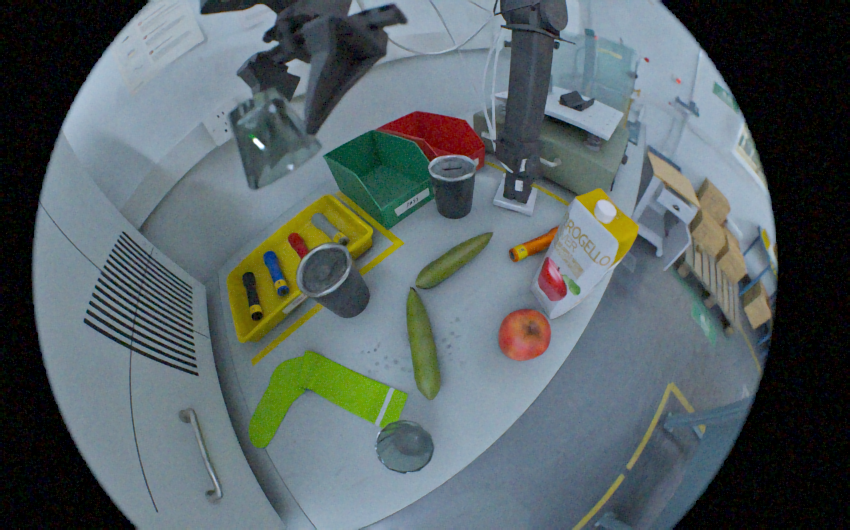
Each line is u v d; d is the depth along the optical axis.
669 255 0.760
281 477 0.222
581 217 0.168
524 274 0.343
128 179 0.213
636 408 0.594
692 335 0.596
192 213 0.405
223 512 0.097
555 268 0.234
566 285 0.222
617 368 0.757
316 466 0.234
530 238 0.378
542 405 0.800
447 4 0.382
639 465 0.391
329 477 0.223
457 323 0.324
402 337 0.329
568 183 0.392
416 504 0.650
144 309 0.207
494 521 0.520
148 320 0.206
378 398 0.283
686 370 0.520
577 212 0.171
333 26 0.071
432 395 0.244
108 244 0.149
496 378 0.269
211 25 0.138
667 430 0.407
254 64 0.102
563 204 0.407
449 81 0.645
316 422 0.275
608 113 0.326
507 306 0.321
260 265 0.481
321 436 0.261
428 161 0.427
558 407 0.769
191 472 0.111
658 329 0.750
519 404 0.241
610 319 0.906
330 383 0.305
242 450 0.229
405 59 0.500
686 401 0.418
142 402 0.114
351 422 0.270
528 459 0.673
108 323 0.112
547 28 0.136
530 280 0.334
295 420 0.279
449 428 0.245
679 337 0.649
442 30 0.465
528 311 0.247
